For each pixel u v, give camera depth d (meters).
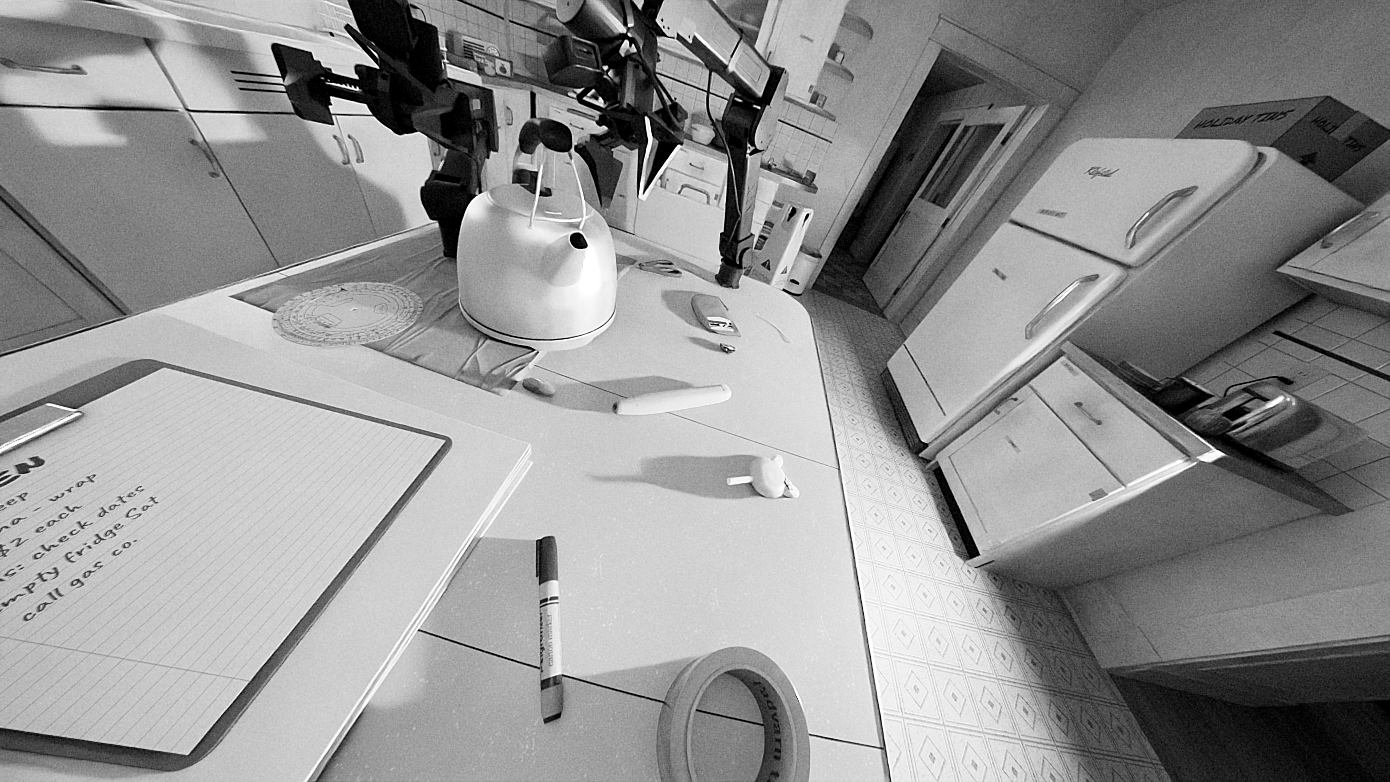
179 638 0.163
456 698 0.200
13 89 0.592
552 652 0.224
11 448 0.189
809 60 2.002
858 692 0.272
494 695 0.207
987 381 1.399
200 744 0.142
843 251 5.272
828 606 0.323
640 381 0.487
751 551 0.345
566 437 0.378
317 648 0.182
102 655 0.149
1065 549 1.136
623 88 0.338
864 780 0.228
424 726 0.186
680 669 0.250
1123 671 1.091
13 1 0.551
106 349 0.258
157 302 0.885
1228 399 0.841
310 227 1.208
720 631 0.279
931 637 1.047
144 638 0.158
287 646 0.176
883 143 2.434
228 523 0.205
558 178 2.457
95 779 0.127
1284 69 1.146
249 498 0.219
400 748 0.176
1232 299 0.992
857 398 2.042
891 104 2.286
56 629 0.149
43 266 0.690
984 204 2.558
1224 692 1.103
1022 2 1.837
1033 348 1.246
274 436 0.254
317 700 0.168
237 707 0.154
